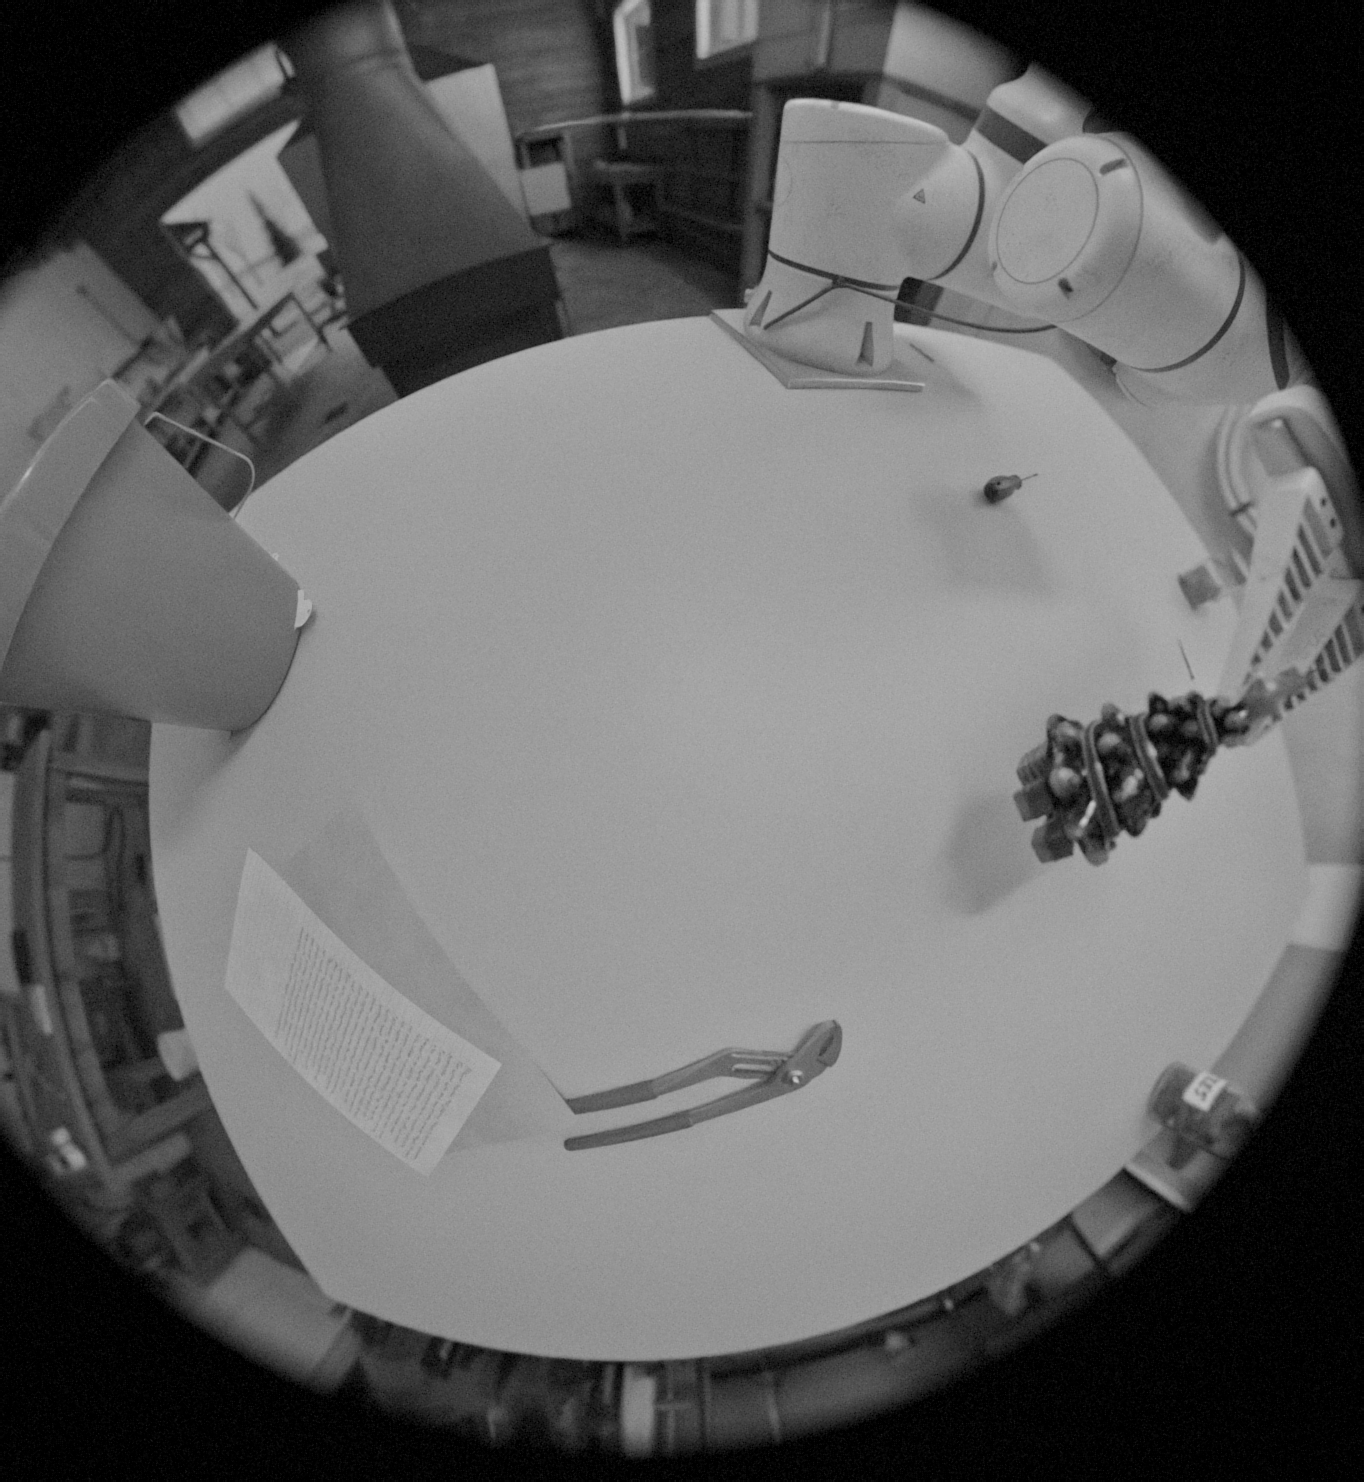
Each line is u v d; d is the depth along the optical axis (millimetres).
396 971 227
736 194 1222
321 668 297
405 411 390
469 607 292
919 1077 165
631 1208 155
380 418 396
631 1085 190
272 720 292
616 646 272
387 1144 178
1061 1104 116
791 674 256
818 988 201
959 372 341
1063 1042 140
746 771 244
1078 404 324
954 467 291
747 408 325
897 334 371
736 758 246
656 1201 156
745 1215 142
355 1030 213
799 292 255
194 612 178
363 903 242
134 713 161
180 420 2101
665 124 1062
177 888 259
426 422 373
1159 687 203
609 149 1701
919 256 168
